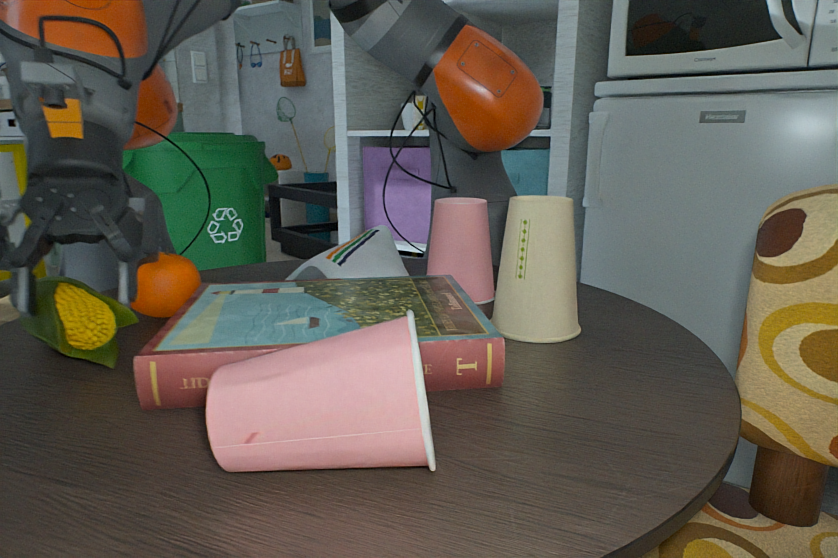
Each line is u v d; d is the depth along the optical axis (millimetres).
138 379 377
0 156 2807
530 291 509
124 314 475
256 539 263
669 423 370
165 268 555
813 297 405
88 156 487
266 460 292
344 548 257
